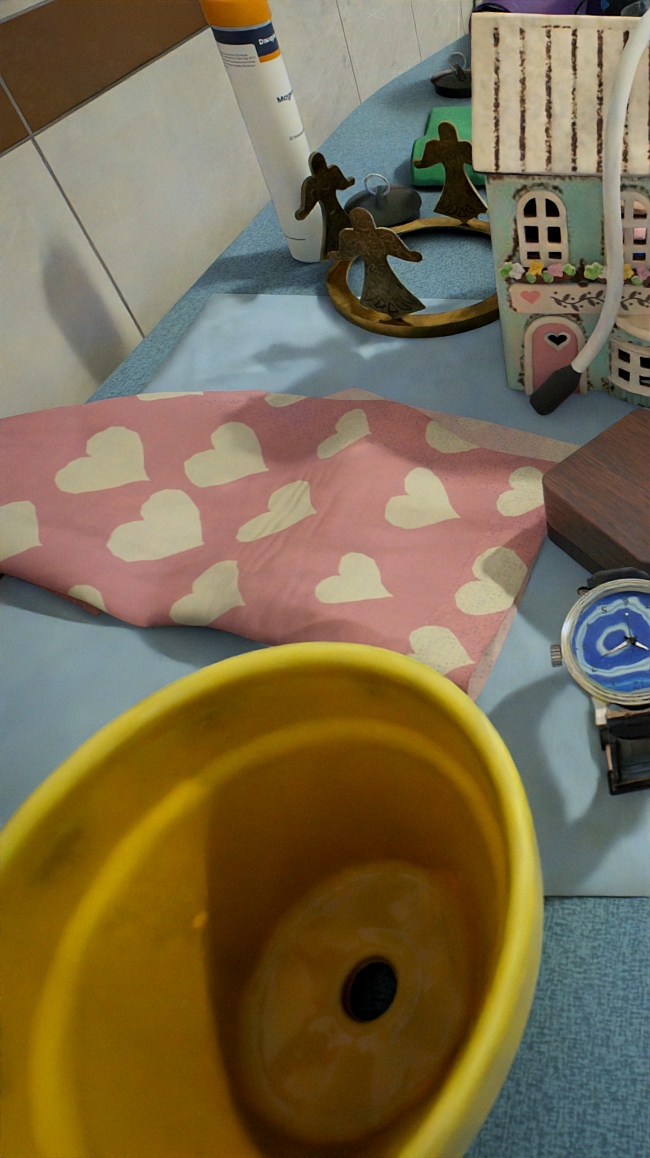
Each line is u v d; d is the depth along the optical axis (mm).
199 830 173
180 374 374
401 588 278
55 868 146
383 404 333
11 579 286
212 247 539
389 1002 198
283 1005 189
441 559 294
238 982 189
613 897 217
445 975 195
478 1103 119
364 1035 185
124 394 364
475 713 156
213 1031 177
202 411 334
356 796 195
